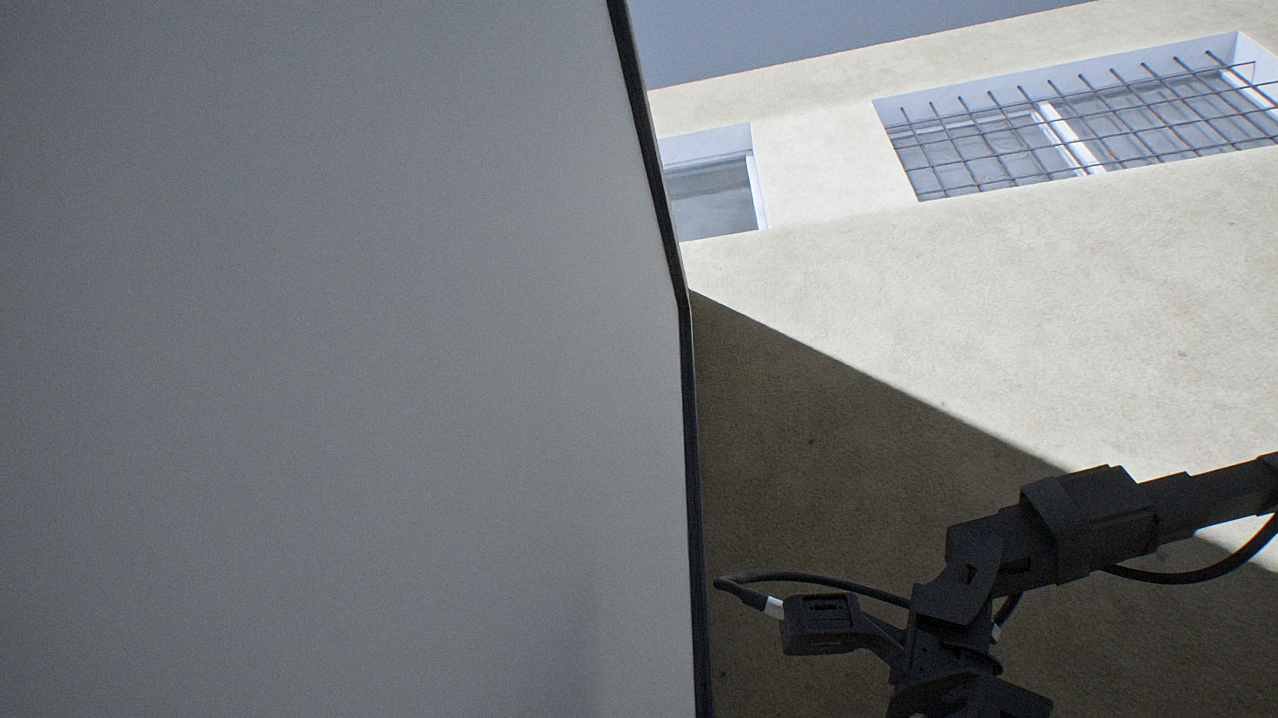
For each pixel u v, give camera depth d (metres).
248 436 0.139
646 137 0.896
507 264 0.311
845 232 2.569
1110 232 2.279
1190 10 3.084
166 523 0.117
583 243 0.476
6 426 0.094
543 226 0.380
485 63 0.318
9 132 0.100
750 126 3.269
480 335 0.268
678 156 3.414
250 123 0.152
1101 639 1.483
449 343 0.239
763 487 1.913
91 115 0.113
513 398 0.296
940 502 1.771
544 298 0.363
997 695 0.318
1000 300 2.184
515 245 0.326
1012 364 2.010
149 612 0.112
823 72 3.426
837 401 2.056
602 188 0.579
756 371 2.204
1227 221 2.201
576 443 0.388
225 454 0.132
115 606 0.106
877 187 2.710
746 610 1.691
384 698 0.173
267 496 0.142
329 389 0.168
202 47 0.141
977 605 0.393
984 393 1.964
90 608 0.102
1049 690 1.440
